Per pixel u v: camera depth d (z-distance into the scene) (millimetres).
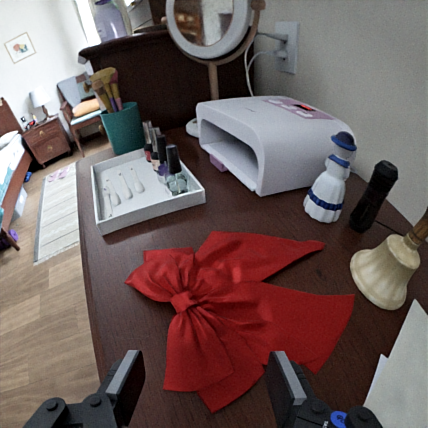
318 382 159
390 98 131
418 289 164
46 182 2088
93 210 322
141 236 272
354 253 203
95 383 989
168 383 177
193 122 385
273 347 172
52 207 1767
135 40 250
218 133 338
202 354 177
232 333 184
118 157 359
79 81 1706
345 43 126
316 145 204
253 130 202
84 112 1765
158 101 396
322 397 153
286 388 81
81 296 1230
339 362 161
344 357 162
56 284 1317
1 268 1550
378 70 117
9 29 919
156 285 204
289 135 200
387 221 212
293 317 186
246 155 311
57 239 1517
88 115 1785
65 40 1261
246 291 199
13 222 1852
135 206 297
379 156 210
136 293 234
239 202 269
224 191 285
